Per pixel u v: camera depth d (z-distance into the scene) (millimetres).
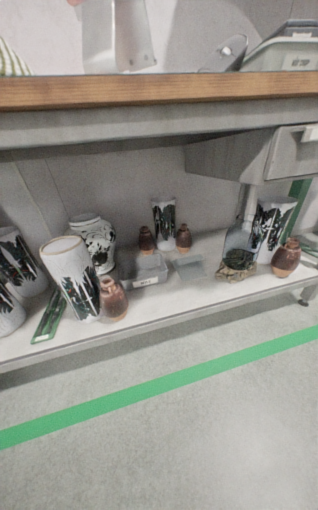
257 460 405
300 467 391
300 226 1315
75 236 486
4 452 455
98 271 750
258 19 638
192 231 1084
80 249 441
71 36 550
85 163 745
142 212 932
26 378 610
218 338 675
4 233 628
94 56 239
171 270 753
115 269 800
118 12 251
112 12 220
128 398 532
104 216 891
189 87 234
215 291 618
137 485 390
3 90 194
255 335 672
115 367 616
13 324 532
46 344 494
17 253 587
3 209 760
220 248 881
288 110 300
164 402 516
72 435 471
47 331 517
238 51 268
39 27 526
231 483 381
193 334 699
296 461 399
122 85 216
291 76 257
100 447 447
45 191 764
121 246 1013
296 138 334
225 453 419
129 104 240
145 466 413
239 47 268
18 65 199
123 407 515
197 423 470
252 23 640
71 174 754
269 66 283
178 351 645
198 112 268
